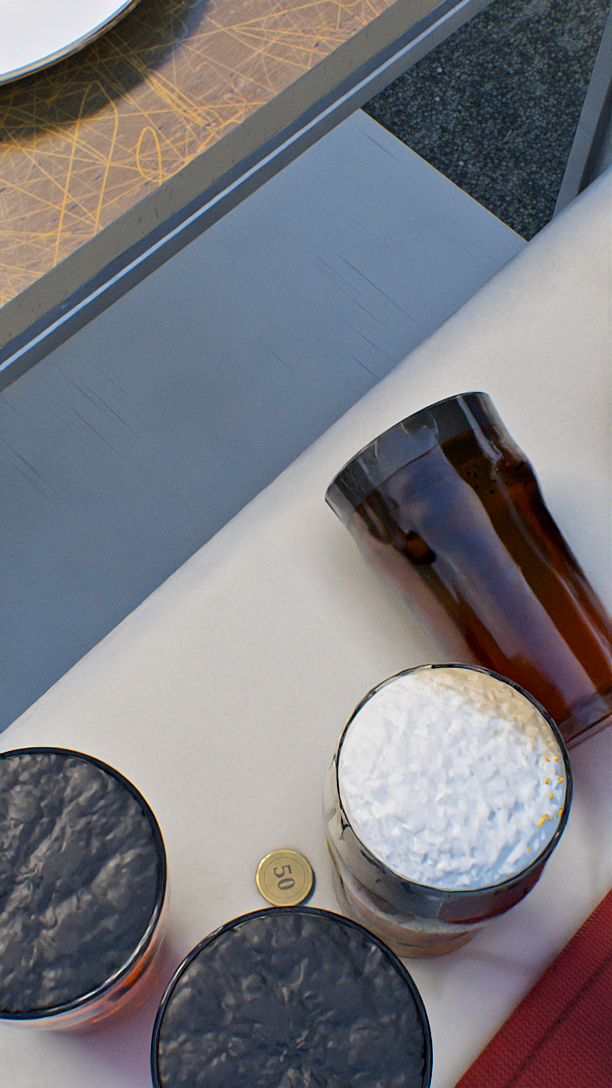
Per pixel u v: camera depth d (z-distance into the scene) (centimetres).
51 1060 61.7
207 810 66.1
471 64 178.9
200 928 64.0
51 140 66.2
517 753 50.1
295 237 139.5
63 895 49.5
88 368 133.3
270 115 68.2
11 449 129.8
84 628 122.9
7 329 64.0
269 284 137.3
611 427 74.5
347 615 70.1
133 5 66.4
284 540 71.6
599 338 76.7
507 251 139.2
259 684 68.6
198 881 64.8
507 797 49.4
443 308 136.5
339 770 50.6
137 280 71.4
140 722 67.7
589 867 65.3
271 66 68.1
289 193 141.6
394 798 49.2
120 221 64.8
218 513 127.5
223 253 138.7
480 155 173.3
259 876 64.7
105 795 50.9
